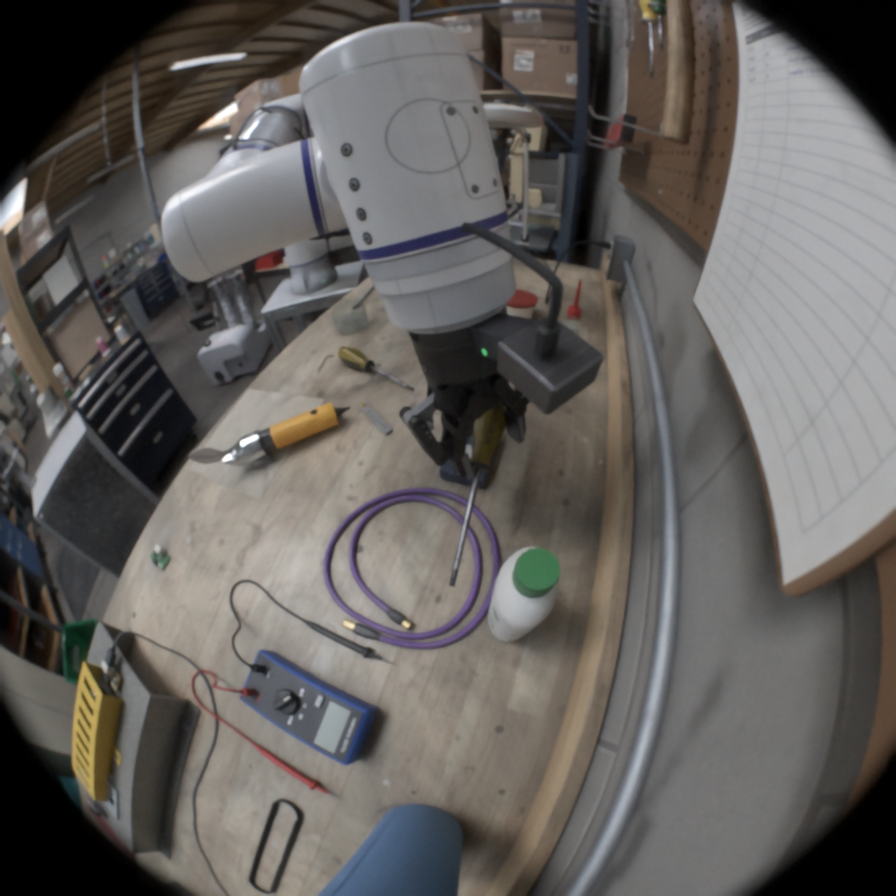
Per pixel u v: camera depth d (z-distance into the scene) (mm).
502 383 266
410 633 326
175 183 4647
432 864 95
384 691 288
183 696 238
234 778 181
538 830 146
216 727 222
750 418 114
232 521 416
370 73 71
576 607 344
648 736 126
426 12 549
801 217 57
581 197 3297
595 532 402
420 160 112
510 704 279
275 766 209
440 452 279
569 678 292
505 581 232
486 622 339
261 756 214
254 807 159
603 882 52
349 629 325
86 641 700
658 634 171
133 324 3544
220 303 1948
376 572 377
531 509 428
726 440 183
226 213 157
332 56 60
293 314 1032
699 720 105
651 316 413
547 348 151
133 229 4168
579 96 912
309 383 607
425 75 78
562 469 466
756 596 110
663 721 136
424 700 283
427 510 431
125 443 1152
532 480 456
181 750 179
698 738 96
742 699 84
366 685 291
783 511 80
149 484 1367
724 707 93
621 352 533
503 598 227
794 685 57
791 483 78
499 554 390
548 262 994
